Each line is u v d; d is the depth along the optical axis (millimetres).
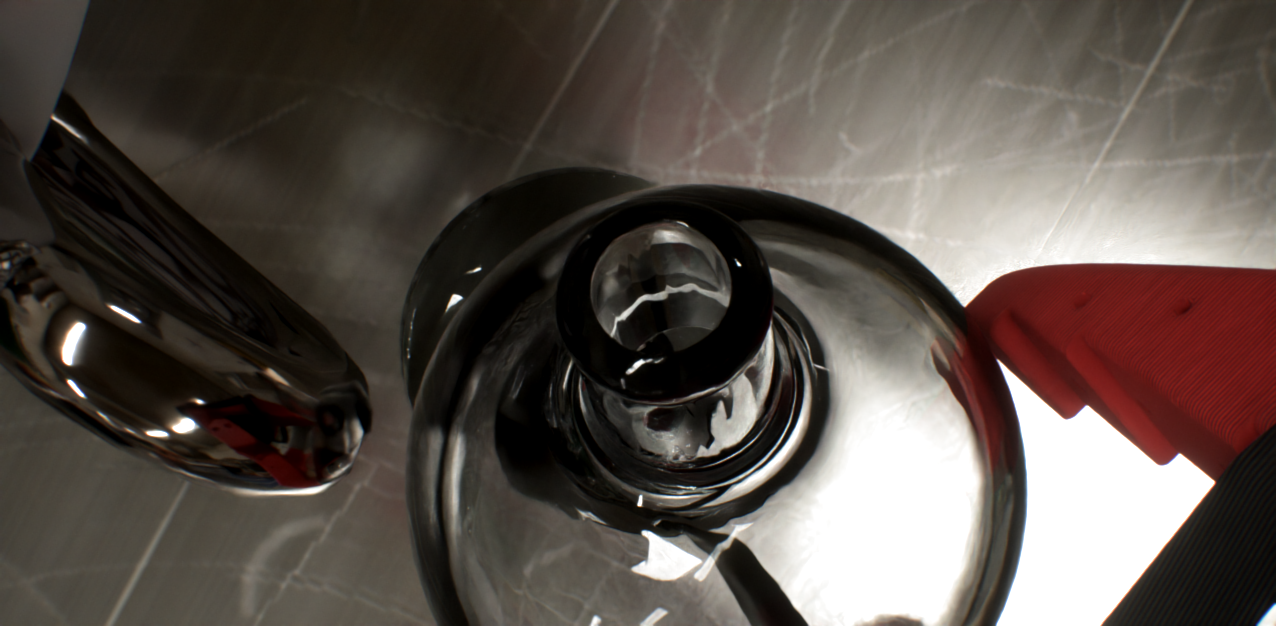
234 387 87
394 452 177
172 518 173
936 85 182
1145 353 116
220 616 176
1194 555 81
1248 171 191
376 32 169
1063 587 195
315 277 172
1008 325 133
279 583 177
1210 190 191
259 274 119
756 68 178
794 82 179
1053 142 186
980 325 135
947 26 181
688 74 176
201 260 120
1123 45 186
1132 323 119
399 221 173
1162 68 187
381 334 174
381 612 179
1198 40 187
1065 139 186
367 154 171
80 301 84
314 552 177
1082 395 134
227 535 175
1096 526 195
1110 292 124
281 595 177
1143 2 185
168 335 85
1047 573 195
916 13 180
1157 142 188
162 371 85
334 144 170
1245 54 189
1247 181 192
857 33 179
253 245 170
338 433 93
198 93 167
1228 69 189
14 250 86
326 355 102
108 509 172
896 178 183
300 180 170
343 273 173
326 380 94
